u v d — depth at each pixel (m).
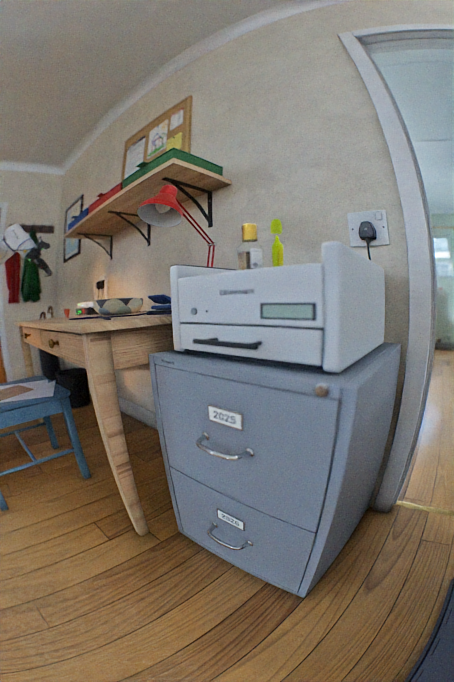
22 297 2.198
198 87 0.942
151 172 0.810
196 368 0.530
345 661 0.209
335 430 0.367
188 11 0.461
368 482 0.614
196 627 0.365
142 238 1.375
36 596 0.354
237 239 0.989
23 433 1.360
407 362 0.676
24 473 0.962
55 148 1.759
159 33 0.634
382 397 0.514
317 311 0.401
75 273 2.084
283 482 0.440
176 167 0.773
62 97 1.060
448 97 0.887
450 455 1.006
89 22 0.384
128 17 0.431
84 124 1.509
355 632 0.298
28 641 0.178
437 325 3.876
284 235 0.865
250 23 0.584
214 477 0.559
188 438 0.590
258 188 0.887
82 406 1.874
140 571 0.551
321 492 0.393
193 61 0.913
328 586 0.479
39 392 0.921
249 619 0.393
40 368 2.454
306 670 0.205
